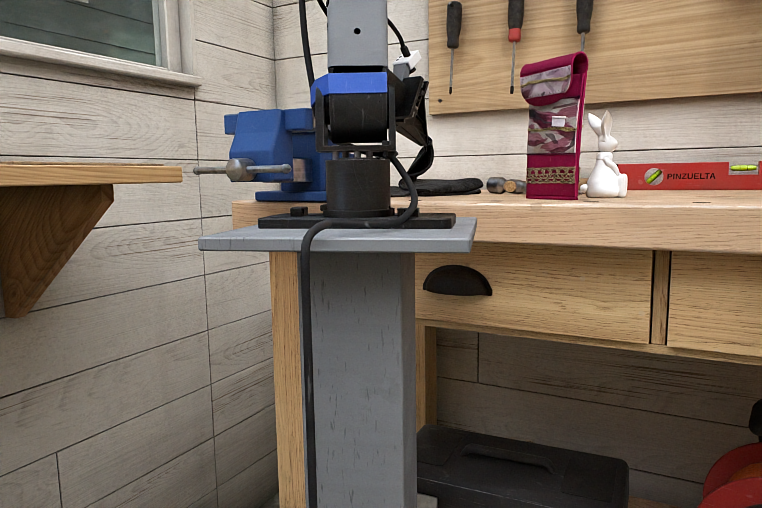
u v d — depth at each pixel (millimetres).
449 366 1456
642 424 1252
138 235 1234
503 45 1271
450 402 1468
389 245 456
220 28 1414
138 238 1234
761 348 641
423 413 1386
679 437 1220
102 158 1151
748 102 1089
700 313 666
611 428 1285
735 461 930
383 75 546
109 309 1181
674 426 1222
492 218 712
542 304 752
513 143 1310
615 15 1158
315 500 462
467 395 1443
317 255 536
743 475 891
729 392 1164
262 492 1645
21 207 930
